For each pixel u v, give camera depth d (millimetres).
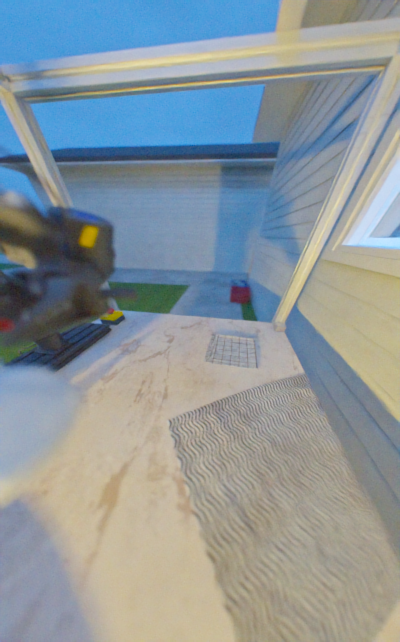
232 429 324
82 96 358
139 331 645
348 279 639
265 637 156
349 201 658
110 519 220
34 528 212
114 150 3803
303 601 172
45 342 446
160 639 155
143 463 274
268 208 2169
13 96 356
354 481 256
